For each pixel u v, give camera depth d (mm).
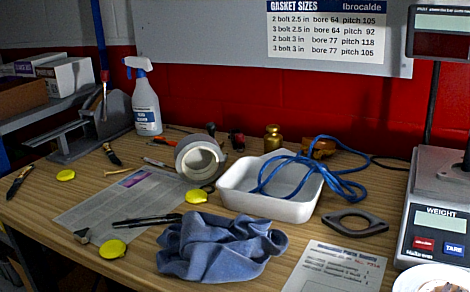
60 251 675
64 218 737
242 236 656
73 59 1236
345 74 897
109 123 1125
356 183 794
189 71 1120
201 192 790
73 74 1193
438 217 549
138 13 1098
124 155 1022
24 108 1050
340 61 870
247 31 955
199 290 542
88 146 1068
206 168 867
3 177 927
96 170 942
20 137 1811
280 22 901
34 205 789
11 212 763
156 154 1016
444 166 628
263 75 1007
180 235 607
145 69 1068
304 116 998
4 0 1437
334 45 861
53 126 1607
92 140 1111
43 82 1097
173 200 789
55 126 1598
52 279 1157
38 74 1180
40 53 1448
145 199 798
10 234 925
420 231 544
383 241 618
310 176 783
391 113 879
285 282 548
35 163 1002
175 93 1181
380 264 564
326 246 619
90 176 912
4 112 991
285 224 688
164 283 559
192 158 865
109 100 1110
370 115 908
